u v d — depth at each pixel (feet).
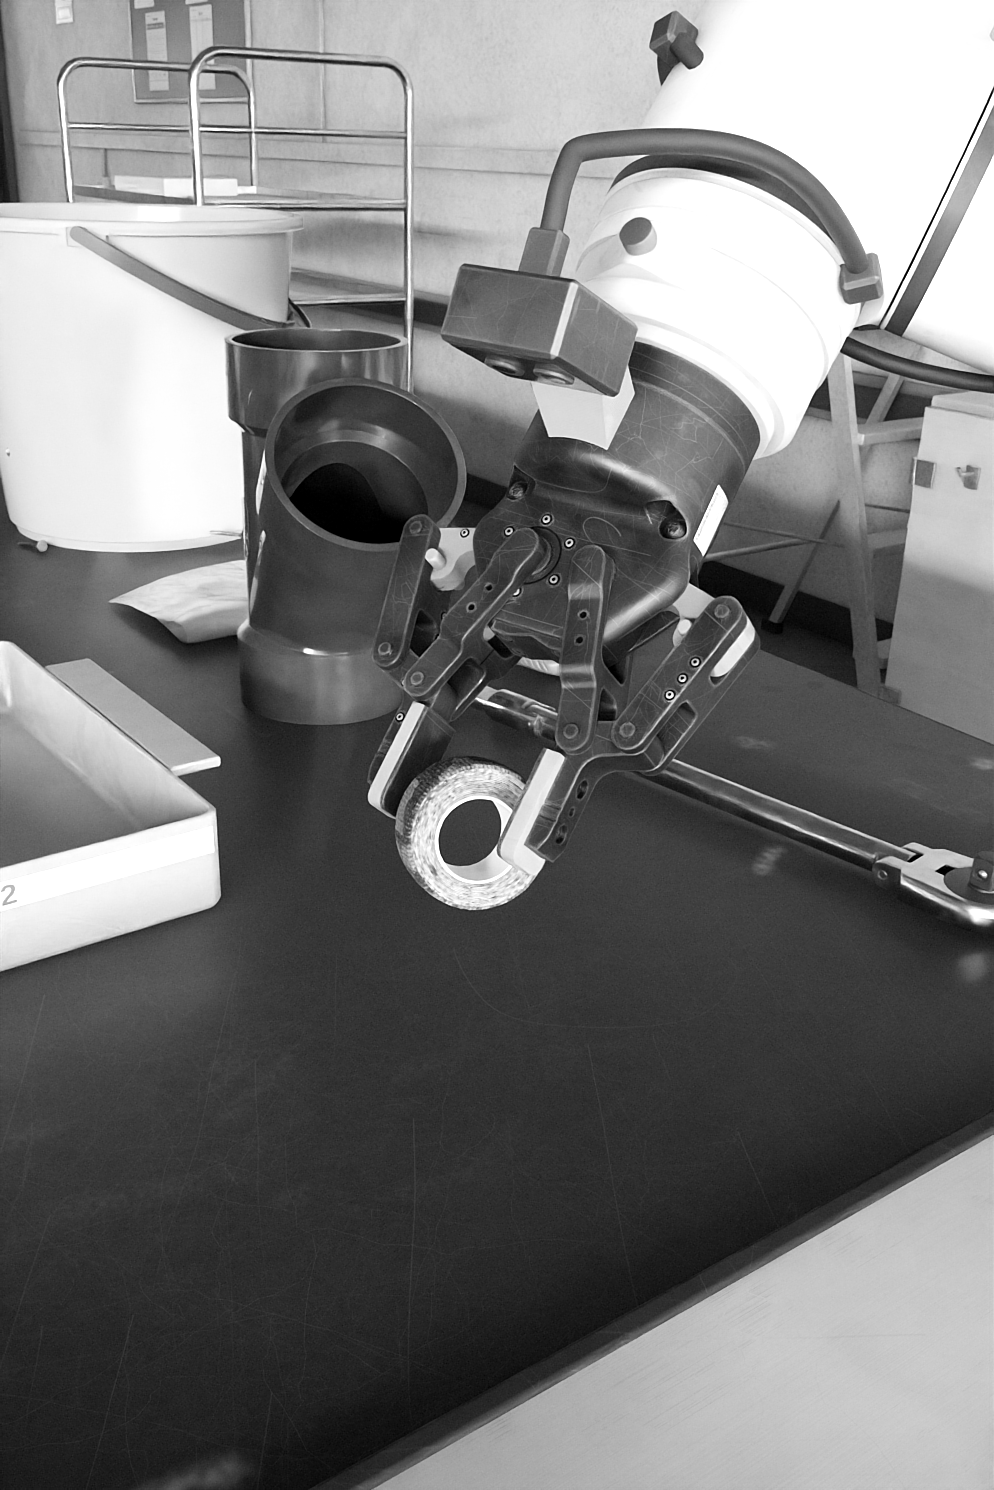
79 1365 1.233
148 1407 1.194
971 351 1.648
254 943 1.883
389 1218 1.411
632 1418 1.158
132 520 3.560
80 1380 1.218
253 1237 1.382
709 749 2.533
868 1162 1.510
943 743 2.590
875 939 1.938
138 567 3.488
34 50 23.565
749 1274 1.310
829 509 10.693
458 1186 1.457
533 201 13.414
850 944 1.924
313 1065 1.640
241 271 3.426
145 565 3.506
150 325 3.347
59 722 2.375
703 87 1.553
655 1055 1.677
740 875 2.098
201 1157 1.487
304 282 13.100
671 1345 1.230
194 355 3.427
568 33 12.520
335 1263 1.353
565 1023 1.732
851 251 1.500
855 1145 1.535
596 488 1.528
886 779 2.434
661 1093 1.610
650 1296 1.325
